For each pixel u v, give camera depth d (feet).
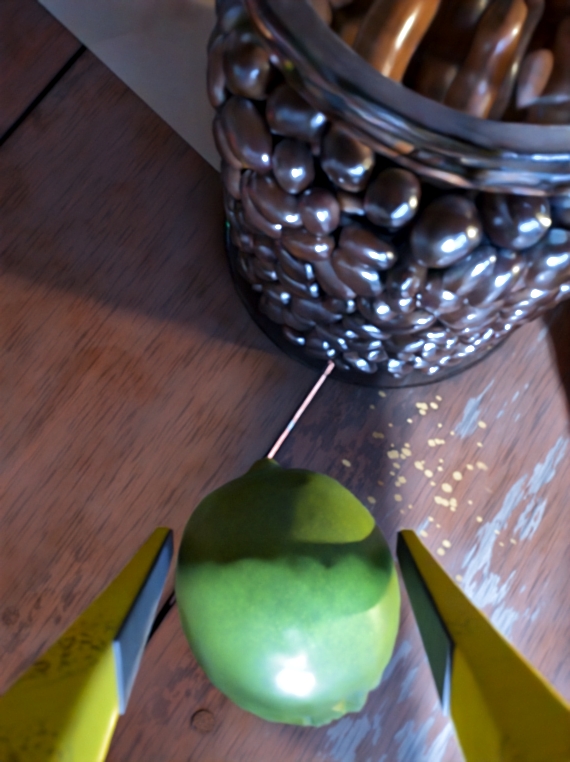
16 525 0.928
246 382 0.985
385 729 0.885
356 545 0.465
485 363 1.007
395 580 0.497
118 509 0.937
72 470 0.948
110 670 0.341
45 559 0.919
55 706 0.287
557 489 0.966
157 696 0.886
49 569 0.916
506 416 0.989
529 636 0.918
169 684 0.890
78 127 1.073
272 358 0.995
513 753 0.263
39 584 0.911
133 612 0.380
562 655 0.914
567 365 1.010
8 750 0.259
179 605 0.490
